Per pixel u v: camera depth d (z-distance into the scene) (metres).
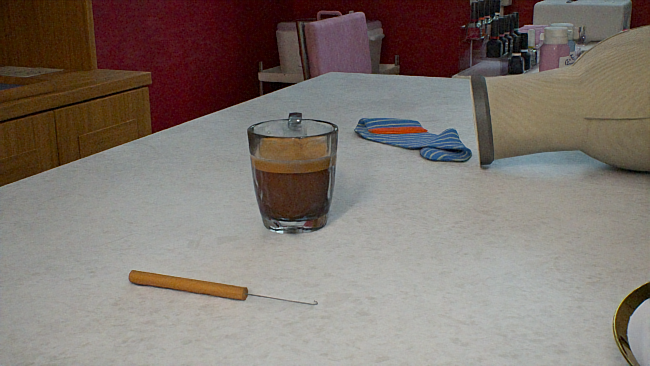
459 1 2.824
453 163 0.952
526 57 1.765
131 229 0.744
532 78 0.890
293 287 0.612
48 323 0.559
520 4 2.740
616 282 0.613
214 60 2.648
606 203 0.798
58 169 0.951
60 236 0.728
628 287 0.604
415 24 2.911
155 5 2.342
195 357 0.510
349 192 0.846
